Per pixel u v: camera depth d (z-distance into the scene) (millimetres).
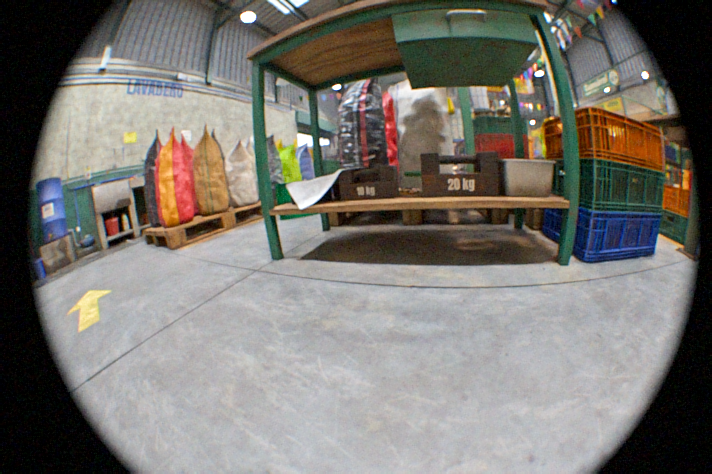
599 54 2052
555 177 591
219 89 3525
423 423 174
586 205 401
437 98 925
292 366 283
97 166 1316
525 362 215
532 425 118
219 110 3676
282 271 665
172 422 123
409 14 392
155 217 1242
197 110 3118
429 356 284
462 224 1017
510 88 667
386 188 647
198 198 1398
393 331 357
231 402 196
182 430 120
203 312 418
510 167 485
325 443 156
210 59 2932
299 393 231
